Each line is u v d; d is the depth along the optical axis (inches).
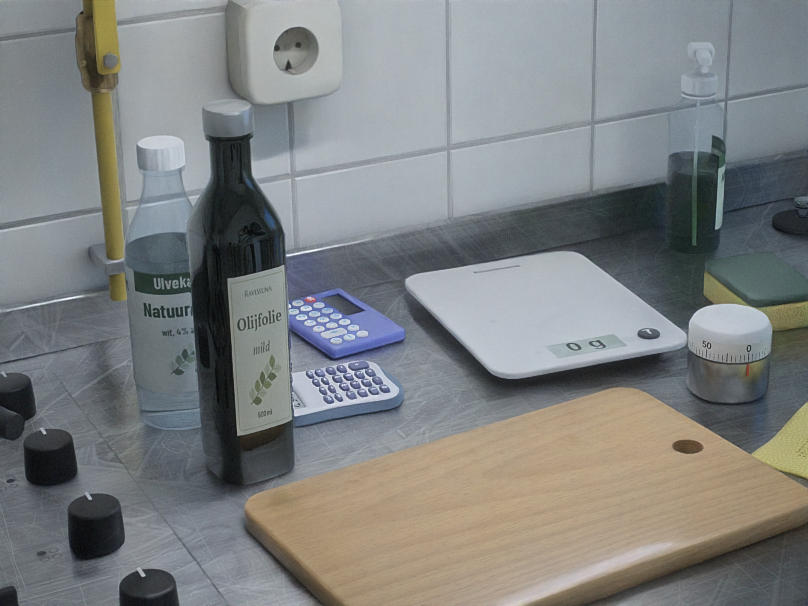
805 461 48.09
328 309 57.61
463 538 43.62
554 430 48.94
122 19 53.69
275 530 44.16
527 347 53.94
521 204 62.87
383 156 59.57
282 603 42.20
